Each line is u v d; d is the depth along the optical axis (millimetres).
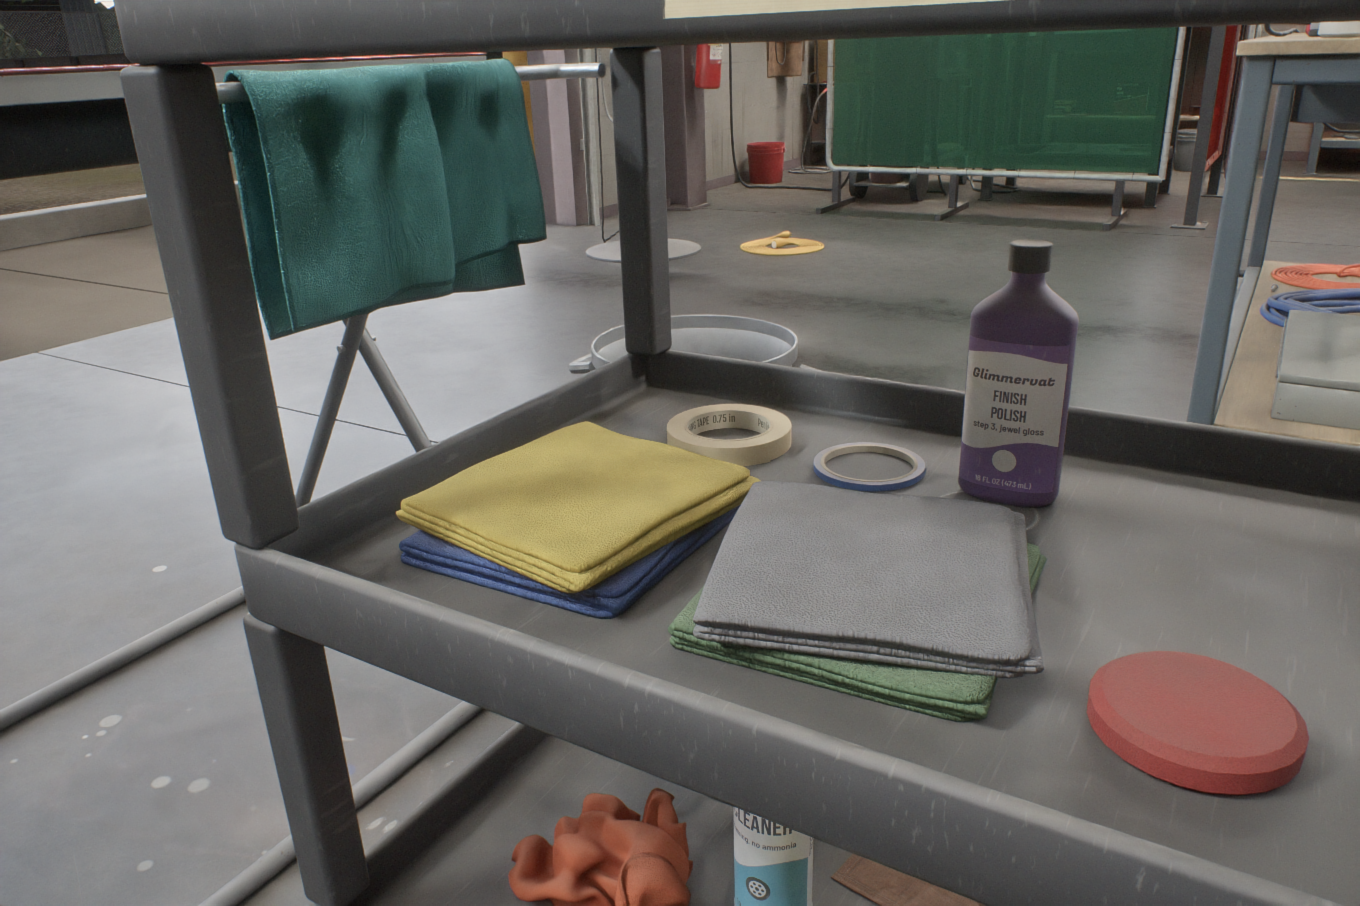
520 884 842
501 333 3146
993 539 653
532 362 2840
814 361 2755
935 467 872
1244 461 820
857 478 856
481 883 880
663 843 836
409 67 822
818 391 1007
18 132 789
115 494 2066
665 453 808
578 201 5005
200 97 587
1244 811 476
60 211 5186
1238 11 293
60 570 1760
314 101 746
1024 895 438
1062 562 708
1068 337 736
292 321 759
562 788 991
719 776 513
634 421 1006
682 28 386
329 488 2056
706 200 5494
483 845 923
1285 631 617
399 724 1321
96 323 3464
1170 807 481
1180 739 493
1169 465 851
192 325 626
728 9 373
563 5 410
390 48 468
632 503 718
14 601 1662
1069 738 531
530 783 999
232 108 724
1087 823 419
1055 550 724
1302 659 589
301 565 659
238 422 646
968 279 3617
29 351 3149
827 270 3841
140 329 3362
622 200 1022
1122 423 861
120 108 861
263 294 772
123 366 2952
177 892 1064
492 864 901
